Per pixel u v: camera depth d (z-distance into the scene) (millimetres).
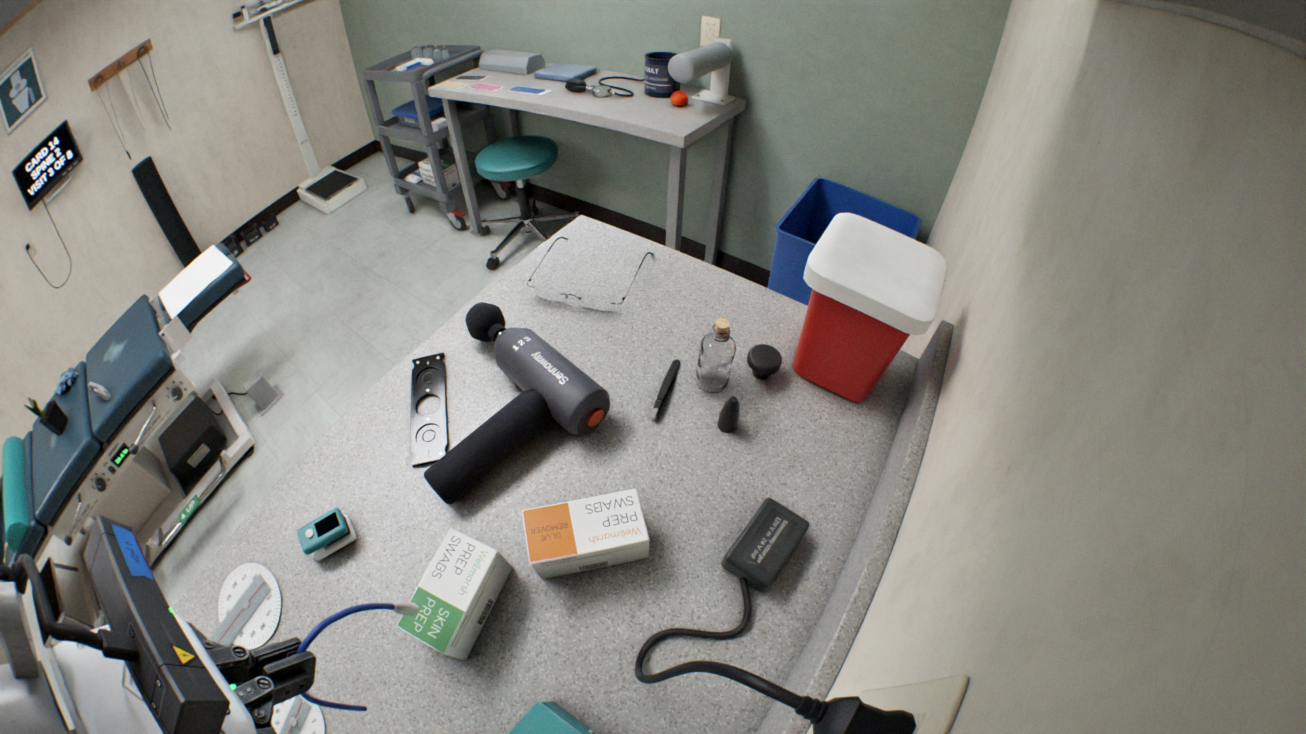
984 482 247
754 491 486
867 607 333
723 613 406
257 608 364
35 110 643
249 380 1505
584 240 749
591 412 497
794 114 1433
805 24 1186
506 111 2041
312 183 2600
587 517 410
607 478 494
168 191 1753
